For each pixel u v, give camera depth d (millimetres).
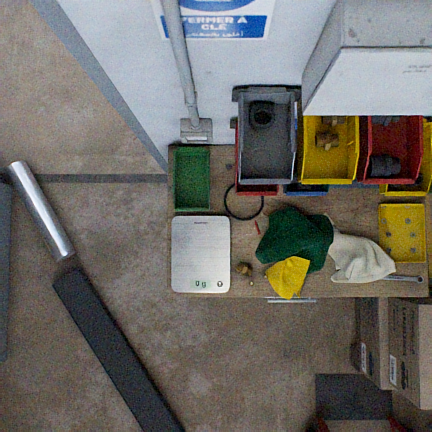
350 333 2237
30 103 2320
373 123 913
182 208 1344
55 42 2342
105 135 2308
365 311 2020
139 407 2150
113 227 2275
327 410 2206
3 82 2328
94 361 2229
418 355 1559
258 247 1365
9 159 2300
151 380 2196
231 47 710
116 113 2316
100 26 641
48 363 2228
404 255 1365
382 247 1366
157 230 2273
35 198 2188
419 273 1364
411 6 553
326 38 626
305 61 764
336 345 2233
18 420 2210
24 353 2232
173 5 537
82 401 2216
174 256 1350
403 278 1357
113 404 2214
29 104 2319
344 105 759
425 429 2204
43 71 2331
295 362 2227
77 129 2310
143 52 728
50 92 2324
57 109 2317
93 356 2231
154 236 2271
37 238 2271
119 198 2285
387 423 2206
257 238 1372
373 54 555
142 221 2277
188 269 1348
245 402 2214
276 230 1358
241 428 2206
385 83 655
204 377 2223
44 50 2339
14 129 2310
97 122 2312
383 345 1836
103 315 2181
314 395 2216
